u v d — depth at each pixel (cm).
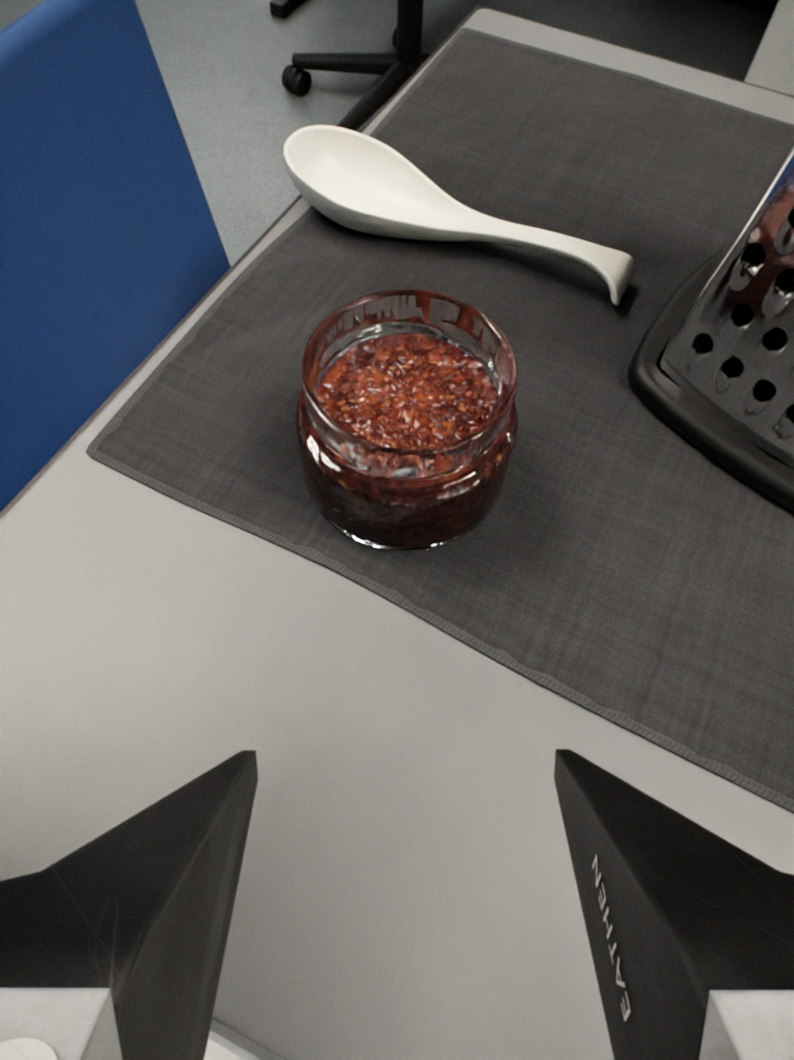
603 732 22.5
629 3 186.4
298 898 20.1
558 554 25.4
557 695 23.0
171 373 29.1
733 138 37.4
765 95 39.5
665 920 7.4
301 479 26.7
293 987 19.1
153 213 38.5
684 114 38.3
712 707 22.8
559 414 28.4
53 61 30.9
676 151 36.8
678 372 27.6
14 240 31.9
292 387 28.9
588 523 26.0
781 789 21.6
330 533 25.6
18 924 7.4
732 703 22.9
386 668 23.4
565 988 19.2
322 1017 18.8
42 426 36.4
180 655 23.5
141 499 26.3
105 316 37.8
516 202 34.6
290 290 31.5
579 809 10.8
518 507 26.3
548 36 42.1
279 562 25.2
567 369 29.5
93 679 23.0
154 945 7.4
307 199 32.5
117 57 33.6
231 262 137.3
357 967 19.3
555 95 39.0
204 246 42.8
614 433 28.0
